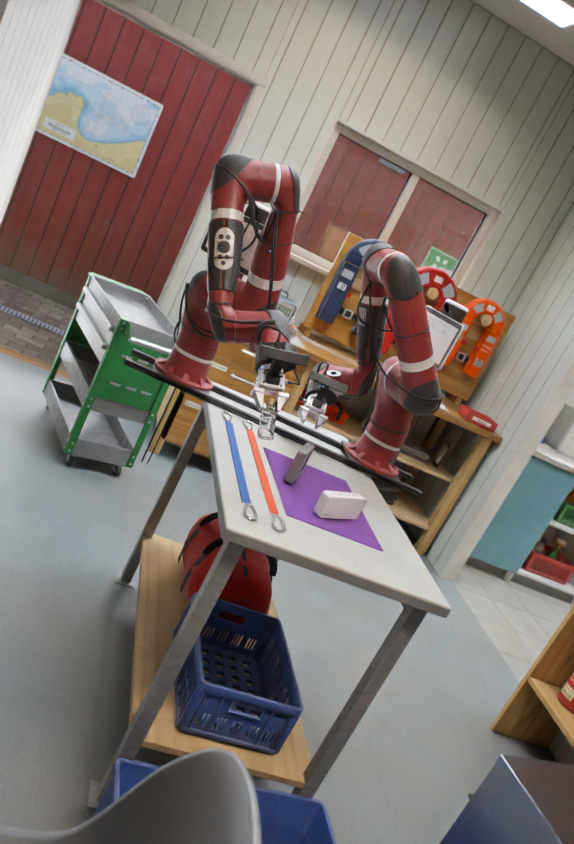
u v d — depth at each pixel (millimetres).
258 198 1892
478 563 4763
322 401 2231
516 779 1399
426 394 2152
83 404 3289
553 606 4774
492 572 4804
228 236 1822
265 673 2178
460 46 4116
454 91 4197
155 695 1724
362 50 4054
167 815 1008
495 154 4355
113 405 3348
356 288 4289
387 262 2020
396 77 4127
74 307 6014
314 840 1825
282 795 1819
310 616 3168
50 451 3463
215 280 1821
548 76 4241
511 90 4239
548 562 4866
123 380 3304
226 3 3880
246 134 4123
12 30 3022
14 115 3516
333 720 2567
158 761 2028
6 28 2950
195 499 3724
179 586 2481
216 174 1844
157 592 2386
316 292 4501
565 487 4565
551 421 4041
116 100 5515
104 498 3284
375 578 1672
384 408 2402
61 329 5363
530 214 4515
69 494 3170
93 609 2514
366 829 2158
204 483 3966
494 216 4533
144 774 1709
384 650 1789
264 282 2038
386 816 2248
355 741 2516
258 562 2372
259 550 1588
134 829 1053
